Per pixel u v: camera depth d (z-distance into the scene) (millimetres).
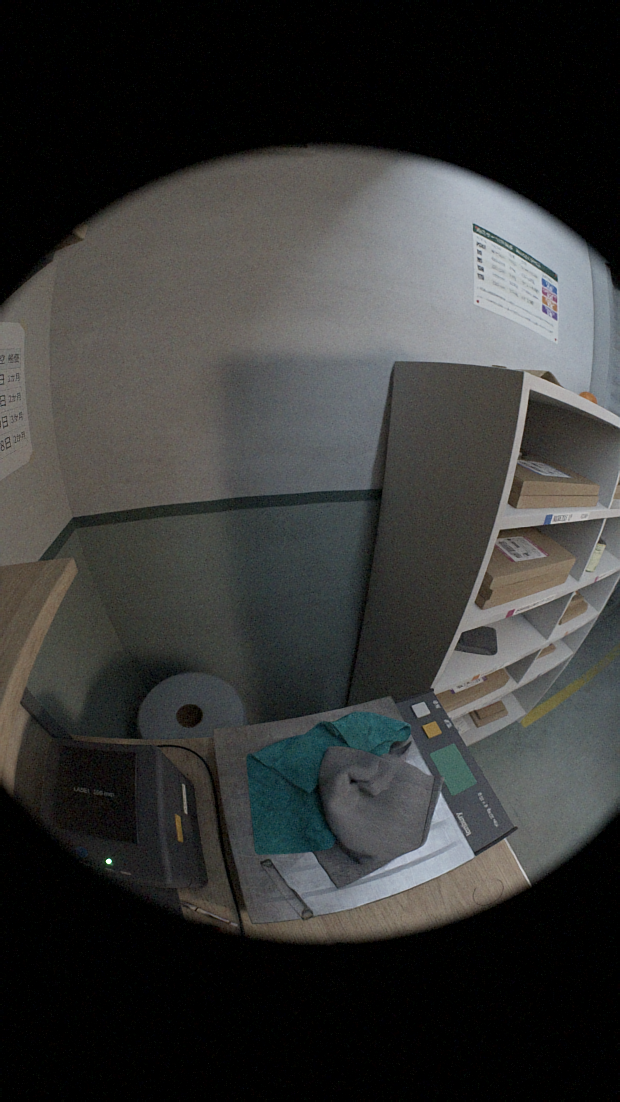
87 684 578
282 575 894
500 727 1205
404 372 631
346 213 437
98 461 597
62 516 581
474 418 454
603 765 898
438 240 503
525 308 639
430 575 645
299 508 805
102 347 473
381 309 594
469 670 731
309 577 922
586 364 785
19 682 129
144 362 526
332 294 554
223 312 521
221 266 460
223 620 919
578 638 992
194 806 338
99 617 737
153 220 339
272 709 1229
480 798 334
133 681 890
